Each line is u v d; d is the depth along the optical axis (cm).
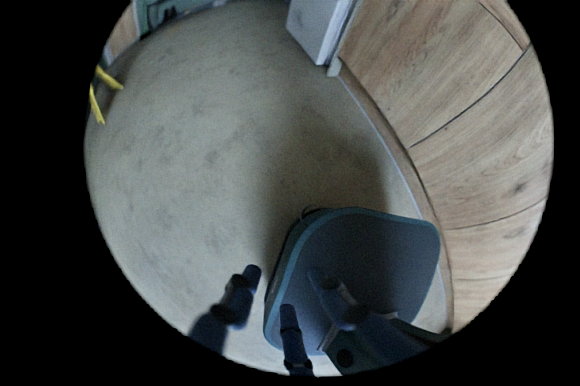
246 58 71.7
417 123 43.8
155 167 34.9
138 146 33.3
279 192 48.1
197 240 31.5
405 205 58.2
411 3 25.5
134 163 29.6
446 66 27.7
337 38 63.2
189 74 57.1
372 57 50.0
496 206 18.6
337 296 5.8
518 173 11.7
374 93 56.6
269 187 47.8
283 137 57.2
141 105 39.8
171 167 38.2
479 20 10.7
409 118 46.2
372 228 25.3
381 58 46.8
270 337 8.7
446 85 30.1
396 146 62.7
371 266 21.5
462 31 17.7
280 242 40.6
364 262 21.8
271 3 132.6
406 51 37.0
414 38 32.2
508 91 12.3
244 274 7.4
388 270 21.5
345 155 61.0
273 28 95.1
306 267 19.4
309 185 51.9
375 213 26.9
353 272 20.4
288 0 128.4
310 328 12.1
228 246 34.8
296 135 59.0
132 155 30.1
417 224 27.9
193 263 26.4
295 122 61.5
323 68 82.9
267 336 8.7
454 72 26.2
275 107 62.1
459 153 31.9
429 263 23.4
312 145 59.0
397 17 32.8
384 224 26.2
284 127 59.1
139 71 44.6
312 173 54.1
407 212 56.8
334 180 55.1
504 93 13.7
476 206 26.3
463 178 31.4
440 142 37.6
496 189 19.4
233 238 36.7
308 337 10.4
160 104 45.1
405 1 26.6
